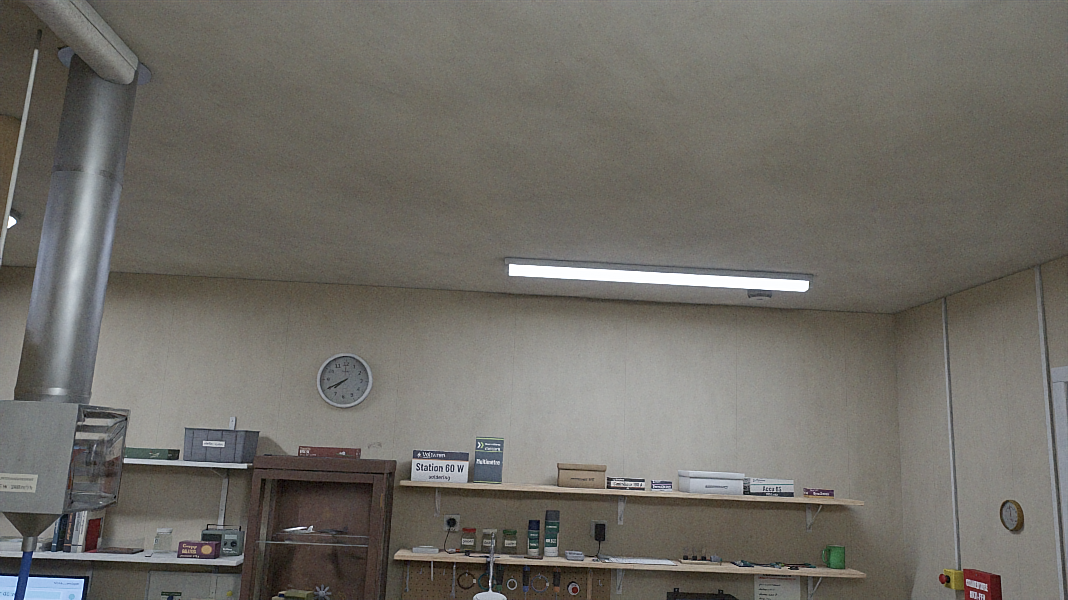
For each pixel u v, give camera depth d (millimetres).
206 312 3669
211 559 3246
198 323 3658
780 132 1791
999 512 2936
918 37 1372
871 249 2714
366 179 2235
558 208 2419
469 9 1349
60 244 1479
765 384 3740
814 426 3714
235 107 1791
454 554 3363
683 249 2825
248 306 3684
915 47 1405
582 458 3631
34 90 1750
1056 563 2656
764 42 1411
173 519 3491
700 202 2302
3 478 1359
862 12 1304
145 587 3433
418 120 1816
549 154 1986
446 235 2784
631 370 3720
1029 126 1701
